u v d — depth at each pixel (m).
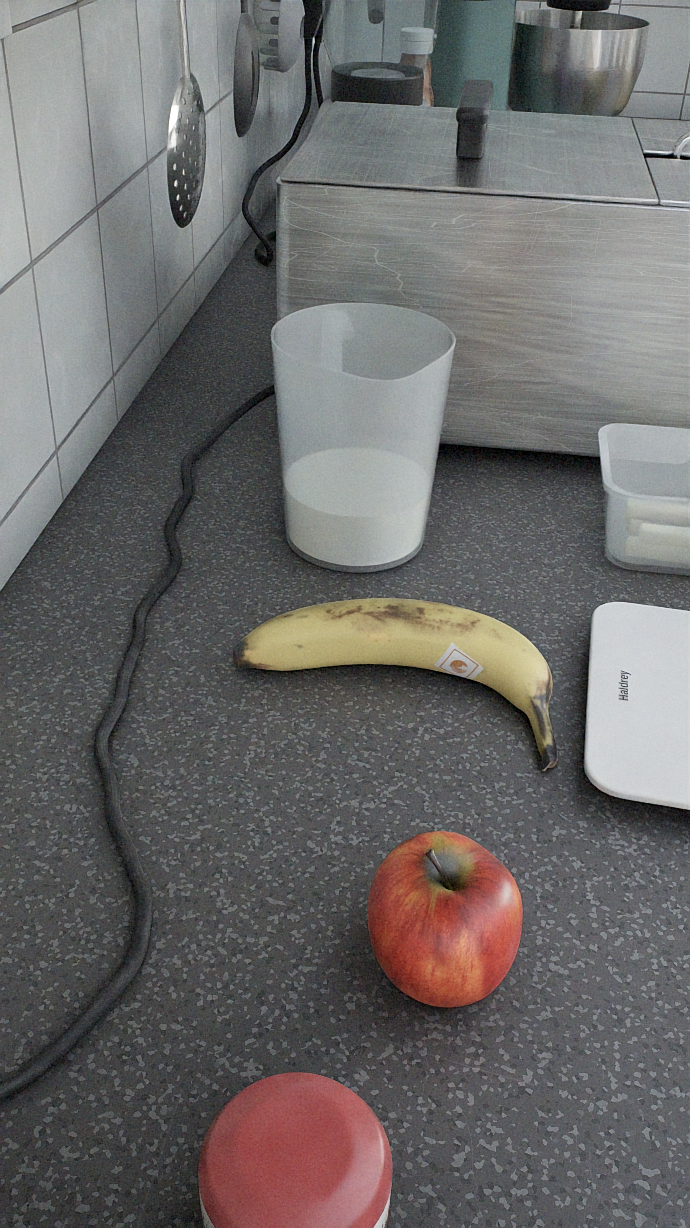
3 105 0.641
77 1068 0.440
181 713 0.616
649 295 0.775
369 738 0.603
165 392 0.960
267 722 0.612
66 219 0.753
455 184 0.761
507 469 0.861
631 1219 0.397
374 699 0.630
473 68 1.451
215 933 0.495
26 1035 0.451
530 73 1.513
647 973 0.483
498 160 0.819
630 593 0.724
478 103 0.808
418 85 1.221
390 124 0.909
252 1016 0.461
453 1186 0.405
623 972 0.483
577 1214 0.398
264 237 1.224
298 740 0.600
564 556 0.759
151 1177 0.405
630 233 0.753
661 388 0.812
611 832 0.551
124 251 0.880
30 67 0.672
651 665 0.633
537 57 1.495
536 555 0.760
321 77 1.730
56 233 0.738
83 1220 0.392
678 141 0.839
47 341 0.742
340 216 0.774
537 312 0.793
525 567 0.747
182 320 1.071
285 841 0.541
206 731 0.604
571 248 0.765
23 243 0.688
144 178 0.911
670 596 0.723
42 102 0.695
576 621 0.697
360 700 0.629
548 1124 0.426
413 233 0.774
